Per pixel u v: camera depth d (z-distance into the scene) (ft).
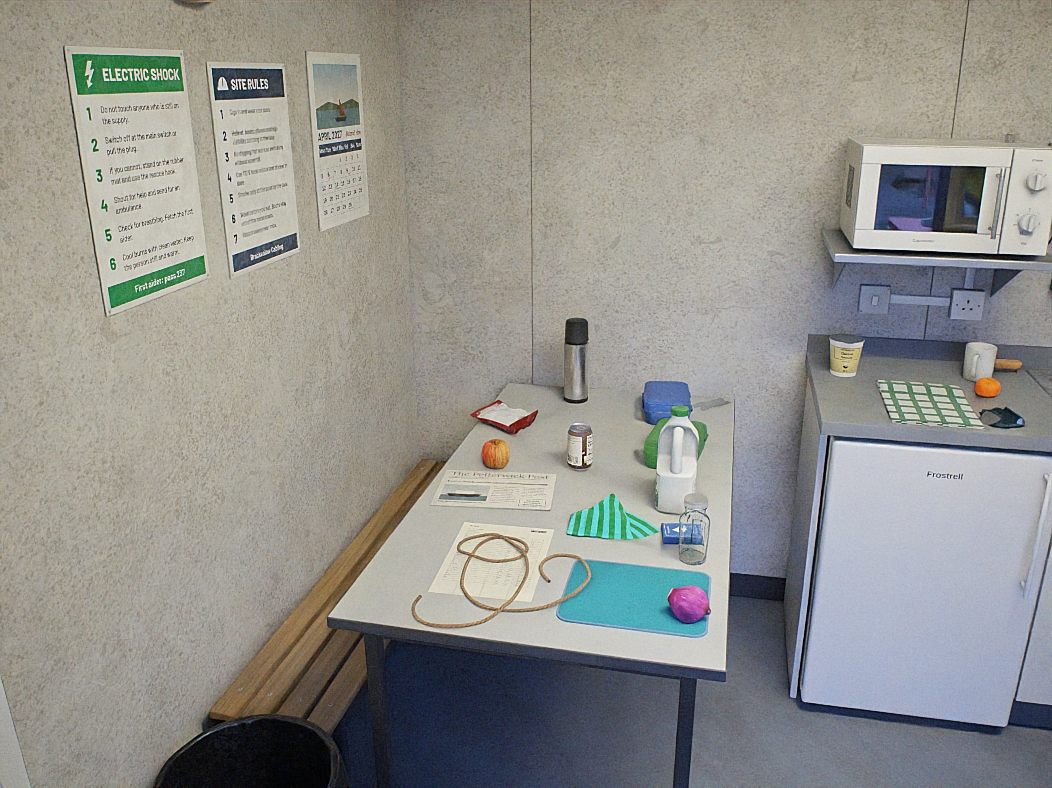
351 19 7.745
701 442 7.610
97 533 4.977
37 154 4.342
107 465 5.027
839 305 8.675
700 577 5.833
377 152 8.528
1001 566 7.167
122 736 5.296
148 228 5.215
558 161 8.863
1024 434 6.774
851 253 7.283
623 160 8.710
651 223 8.848
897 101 7.958
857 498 7.269
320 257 7.501
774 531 9.620
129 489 5.234
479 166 9.068
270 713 6.066
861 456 7.146
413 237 9.489
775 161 8.379
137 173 5.079
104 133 4.781
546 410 8.853
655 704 8.242
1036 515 6.963
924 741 7.696
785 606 9.518
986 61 7.680
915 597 7.433
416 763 7.546
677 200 8.714
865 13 7.785
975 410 7.279
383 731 5.884
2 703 4.342
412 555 6.171
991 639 7.394
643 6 8.202
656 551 6.190
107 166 4.826
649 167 8.673
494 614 5.425
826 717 8.026
